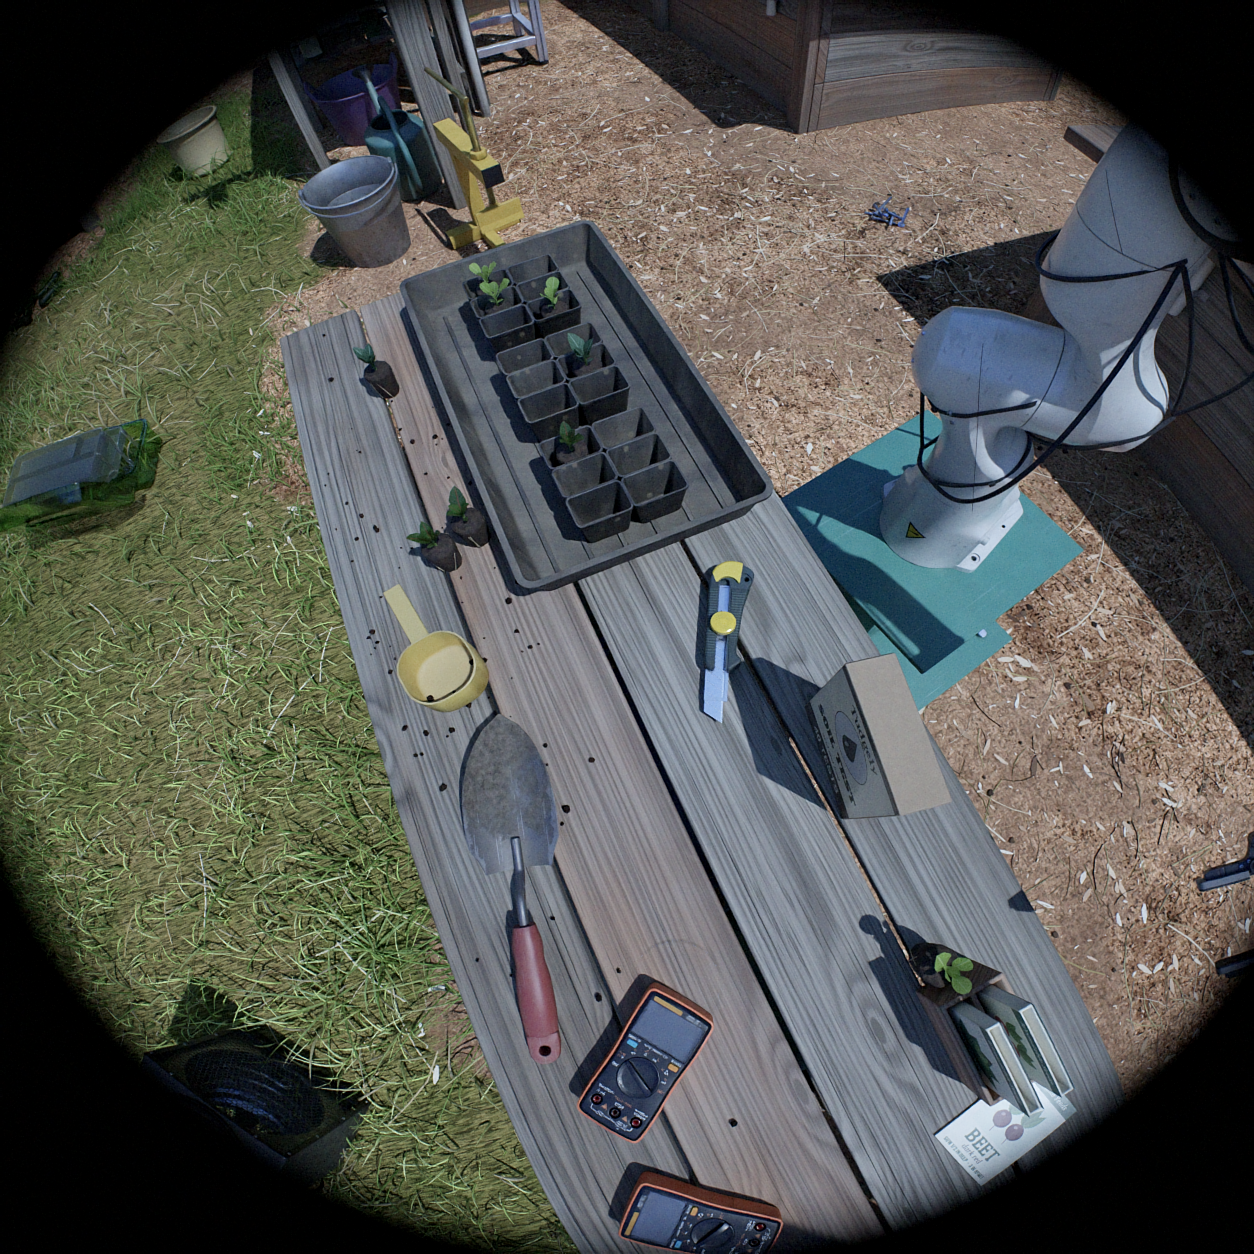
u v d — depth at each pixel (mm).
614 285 819
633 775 594
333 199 1728
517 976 502
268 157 2127
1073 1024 483
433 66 1465
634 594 668
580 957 534
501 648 652
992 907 529
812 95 1856
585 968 531
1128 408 519
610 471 673
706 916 543
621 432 714
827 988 513
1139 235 369
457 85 1869
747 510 673
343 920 1073
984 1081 443
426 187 1921
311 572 1358
